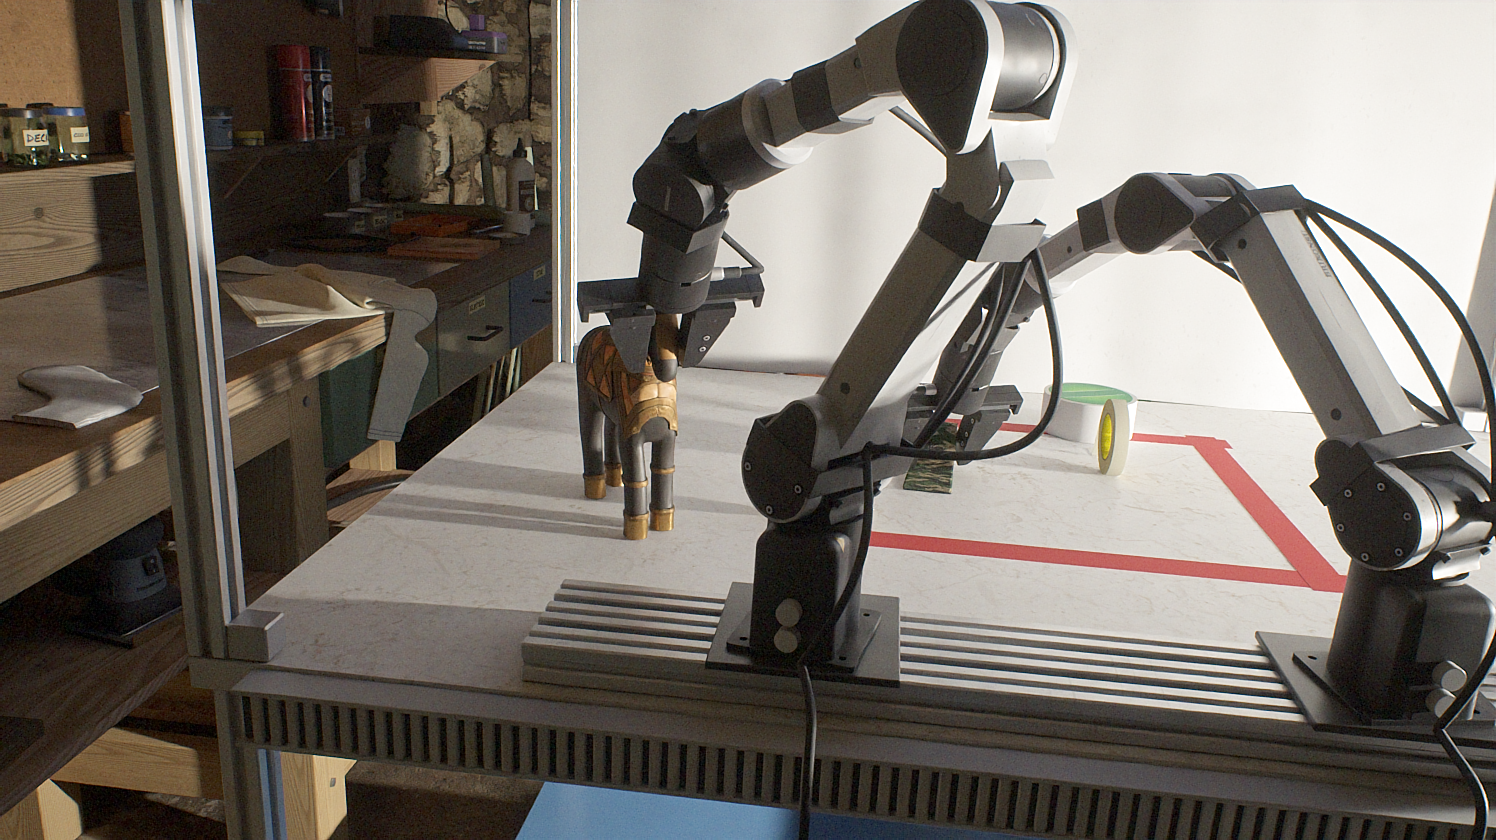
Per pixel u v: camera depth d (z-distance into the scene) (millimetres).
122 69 2007
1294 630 929
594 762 756
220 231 2343
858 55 671
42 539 1128
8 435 1141
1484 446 1462
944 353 1158
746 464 763
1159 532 1122
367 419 1781
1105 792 717
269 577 1635
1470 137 1457
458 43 2945
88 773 1831
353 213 2553
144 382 1336
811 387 1587
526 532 1049
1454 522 710
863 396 708
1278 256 793
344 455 1714
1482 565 1080
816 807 744
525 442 1298
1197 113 1490
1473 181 1470
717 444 1324
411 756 778
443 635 854
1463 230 1488
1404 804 709
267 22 2446
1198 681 778
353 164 2790
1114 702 746
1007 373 1611
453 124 3650
